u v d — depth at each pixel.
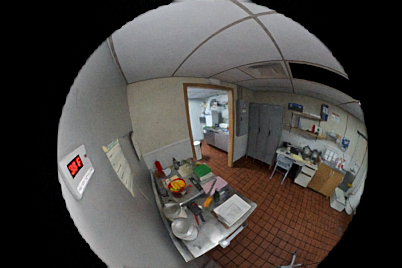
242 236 0.938
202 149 3.782
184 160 1.379
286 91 1.333
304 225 0.642
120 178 0.264
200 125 4.529
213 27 0.141
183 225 0.427
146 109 0.857
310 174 1.147
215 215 0.634
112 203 0.133
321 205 0.719
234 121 1.978
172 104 1.058
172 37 0.177
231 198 0.777
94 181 0.087
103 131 0.188
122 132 0.445
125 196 0.242
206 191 0.880
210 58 0.541
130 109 0.712
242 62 0.595
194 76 1.024
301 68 0.296
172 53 0.358
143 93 0.741
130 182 0.360
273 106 1.615
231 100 1.730
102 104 0.155
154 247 0.172
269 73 0.715
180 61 0.525
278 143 2.070
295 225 0.755
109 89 0.188
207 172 1.001
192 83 1.083
